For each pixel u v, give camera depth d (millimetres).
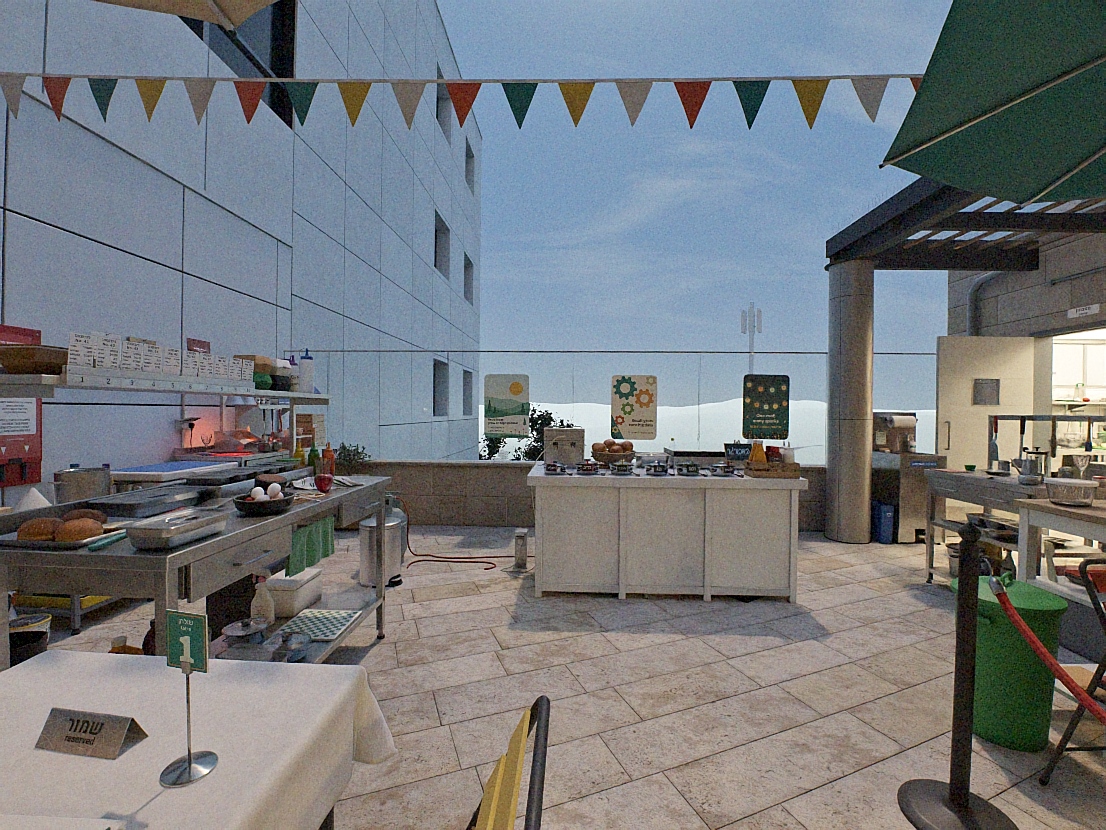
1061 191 1803
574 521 3256
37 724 769
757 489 3202
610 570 3249
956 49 1094
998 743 1773
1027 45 1124
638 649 2547
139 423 3637
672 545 3229
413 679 2238
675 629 2786
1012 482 2884
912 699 2084
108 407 3383
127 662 966
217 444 4224
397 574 3490
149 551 1222
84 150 3167
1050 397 4868
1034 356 4872
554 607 3092
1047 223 3914
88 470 2870
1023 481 2793
